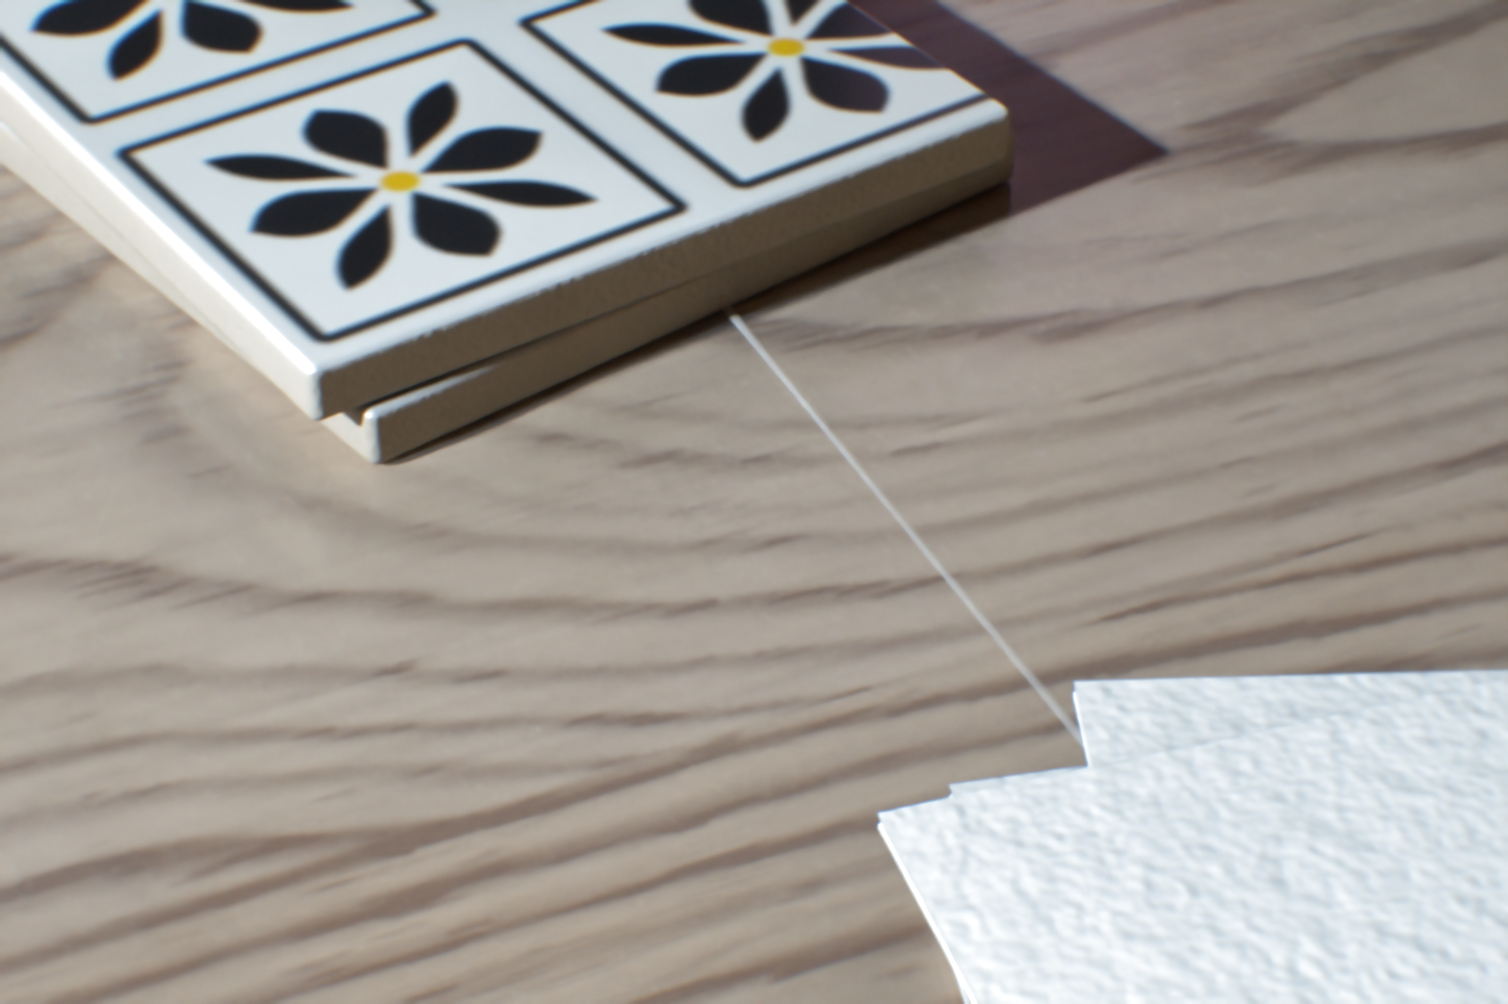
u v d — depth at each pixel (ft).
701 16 1.215
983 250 1.173
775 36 1.204
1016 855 0.851
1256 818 0.863
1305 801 0.869
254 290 1.066
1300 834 0.858
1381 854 0.853
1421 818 0.864
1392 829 0.860
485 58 1.189
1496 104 1.258
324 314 1.056
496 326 1.069
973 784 0.895
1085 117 1.249
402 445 1.067
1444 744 0.889
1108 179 1.213
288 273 1.075
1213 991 0.812
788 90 1.173
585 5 1.221
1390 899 0.839
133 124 1.149
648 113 1.159
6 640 0.994
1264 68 1.279
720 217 1.107
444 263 1.081
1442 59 1.285
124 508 1.047
